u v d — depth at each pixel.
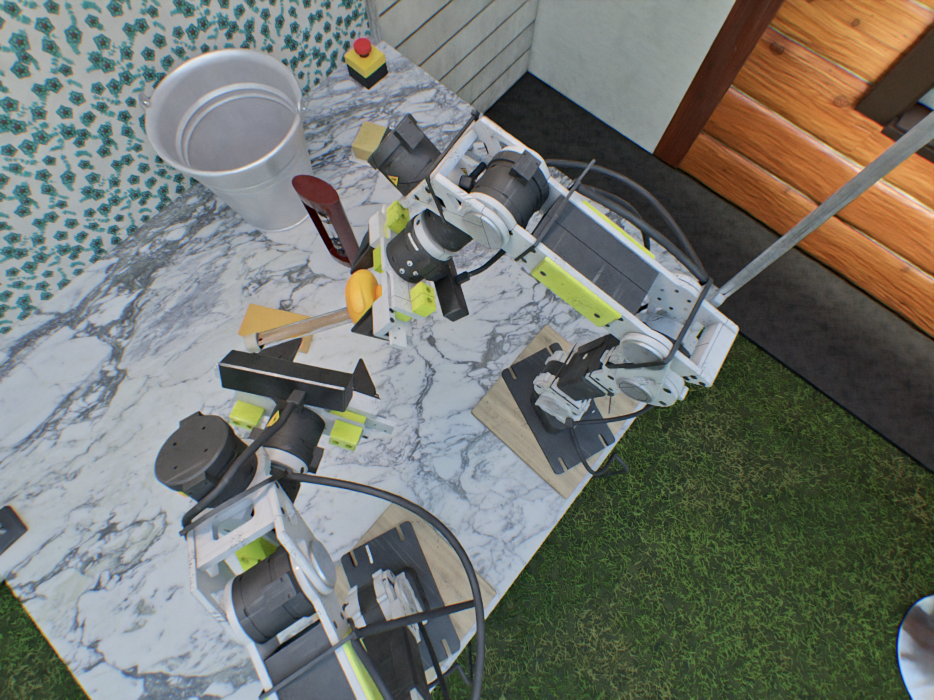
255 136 0.960
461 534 0.804
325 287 0.943
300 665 0.358
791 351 1.697
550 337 0.900
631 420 0.869
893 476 1.584
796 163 1.574
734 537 1.493
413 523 0.794
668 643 1.399
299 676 0.356
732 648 1.397
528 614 1.417
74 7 0.677
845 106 1.357
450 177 0.442
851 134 1.400
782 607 1.433
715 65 1.515
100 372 0.883
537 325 0.925
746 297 1.761
